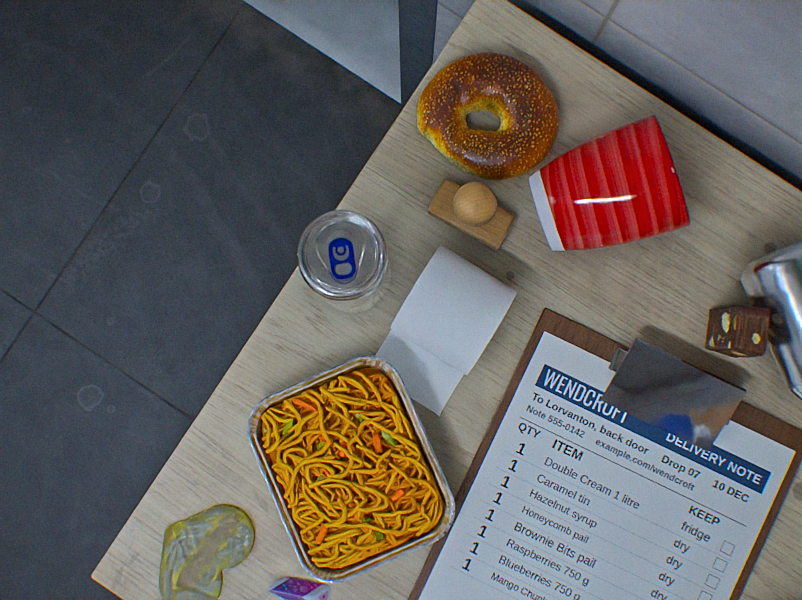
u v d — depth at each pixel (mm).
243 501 841
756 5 667
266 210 1612
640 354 817
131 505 1586
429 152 856
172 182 1616
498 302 782
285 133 1619
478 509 834
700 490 833
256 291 1604
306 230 694
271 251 1608
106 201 1615
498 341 846
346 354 847
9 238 1613
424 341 793
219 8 1632
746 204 851
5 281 1609
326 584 836
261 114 1621
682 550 830
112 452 1591
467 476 837
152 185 1616
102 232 1612
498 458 836
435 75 845
